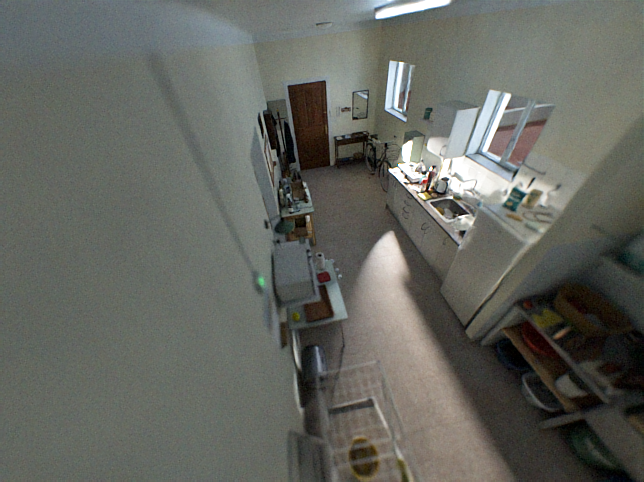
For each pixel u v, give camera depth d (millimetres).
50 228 288
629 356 1628
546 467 1855
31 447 234
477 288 2378
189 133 735
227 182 1085
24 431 231
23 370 239
